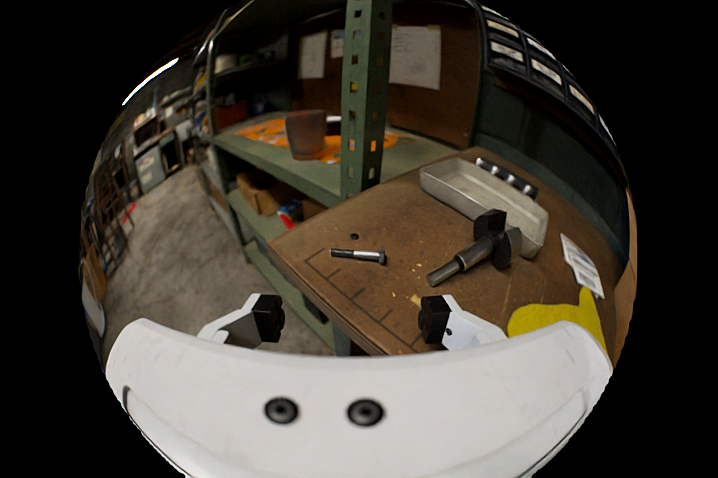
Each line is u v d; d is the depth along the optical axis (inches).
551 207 11.71
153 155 78.06
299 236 7.71
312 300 6.84
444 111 19.82
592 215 11.71
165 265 48.44
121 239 49.12
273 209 32.17
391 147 19.67
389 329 5.42
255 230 30.24
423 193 10.25
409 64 18.21
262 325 3.52
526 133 14.79
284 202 33.15
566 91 4.54
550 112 10.10
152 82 38.48
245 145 21.14
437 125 21.59
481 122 18.05
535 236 8.27
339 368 2.01
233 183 40.67
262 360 2.01
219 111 29.97
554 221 10.21
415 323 5.55
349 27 5.27
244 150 19.74
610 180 6.87
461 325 3.29
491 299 6.07
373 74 6.94
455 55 13.70
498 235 6.40
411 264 7.00
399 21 13.49
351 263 6.93
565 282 6.51
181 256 51.52
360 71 6.83
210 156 51.31
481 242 6.38
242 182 32.56
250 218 31.79
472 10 5.47
